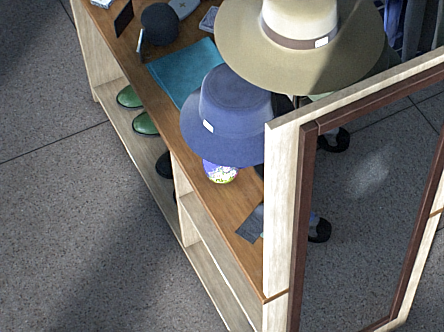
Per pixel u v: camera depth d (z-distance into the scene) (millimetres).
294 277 2022
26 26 3516
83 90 3341
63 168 3120
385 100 1643
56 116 3256
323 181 1764
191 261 2837
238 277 2471
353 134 1689
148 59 2500
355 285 2304
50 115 3257
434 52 1683
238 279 2467
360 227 2040
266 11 1839
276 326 2243
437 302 2913
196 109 2019
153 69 2471
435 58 1675
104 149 3183
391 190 1982
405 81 1659
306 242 1915
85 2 2616
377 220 2065
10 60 3402
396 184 1973
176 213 2941
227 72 1977
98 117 3269
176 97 2417
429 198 2121
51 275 2865
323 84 1834
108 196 3064
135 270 2900
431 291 2936
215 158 1975
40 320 2769
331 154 1699
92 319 2784
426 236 2366
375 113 1676
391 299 2555
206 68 2488
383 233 2145
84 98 3318
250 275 2110
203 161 2199
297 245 1901
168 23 2470
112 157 3165
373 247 2177
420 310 2891
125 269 2899
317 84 1832
